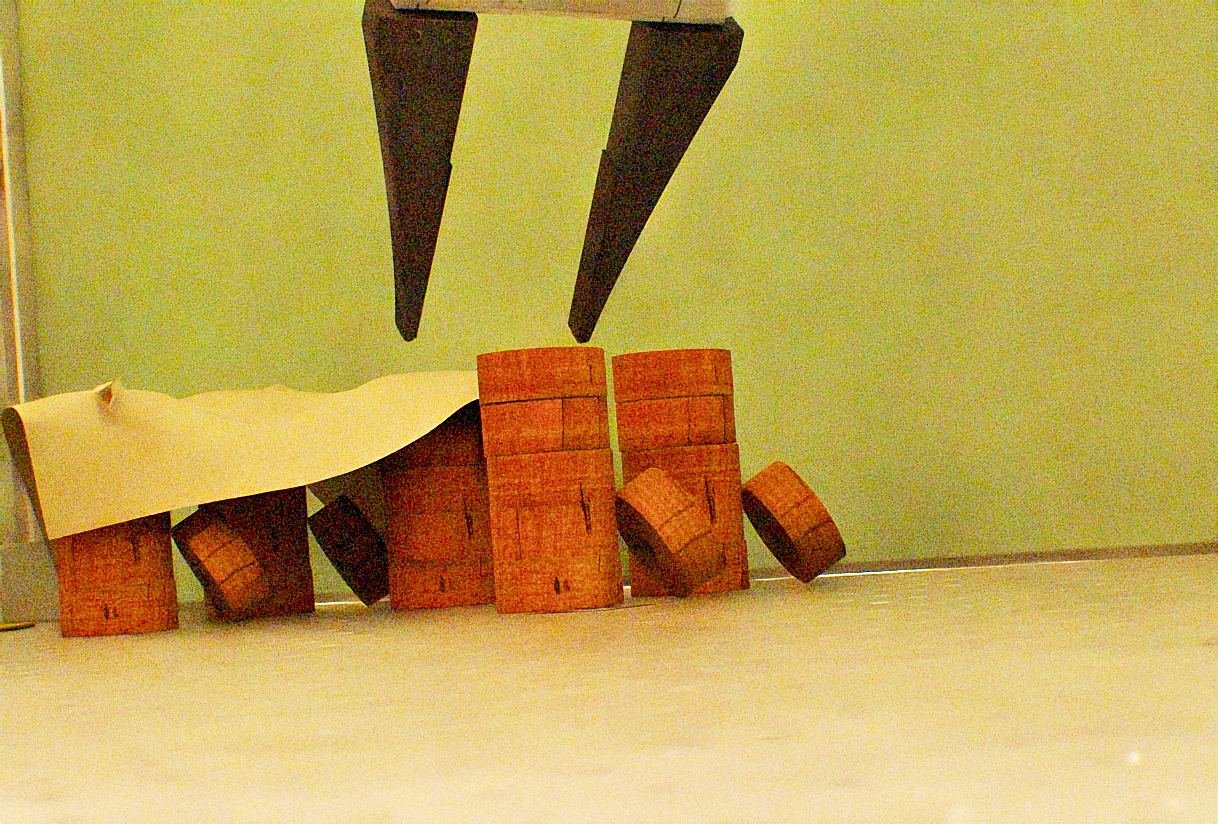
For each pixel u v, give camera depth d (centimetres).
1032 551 122.5
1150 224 119.1
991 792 36.9
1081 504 121.3
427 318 137.0
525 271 134.7
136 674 83.8
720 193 128.9
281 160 141.3
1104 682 53.8
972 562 123.4
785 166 127.8
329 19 139.3
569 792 40.9
